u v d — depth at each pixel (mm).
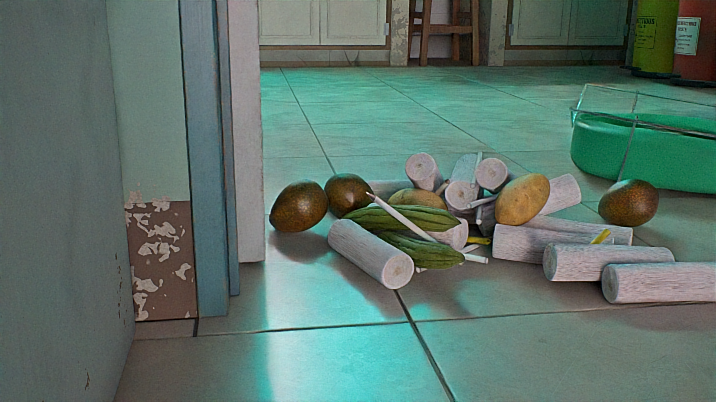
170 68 664
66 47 475
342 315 752
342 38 3427
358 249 855
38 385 387
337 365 650
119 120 671
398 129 1825
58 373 427
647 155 1206
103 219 573
